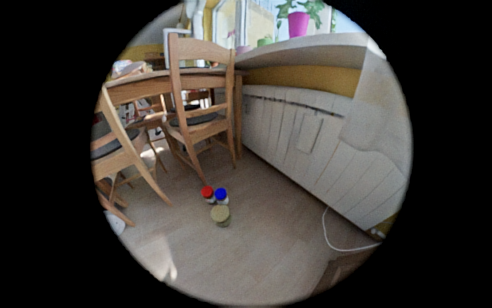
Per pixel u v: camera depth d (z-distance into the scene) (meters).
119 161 0.263
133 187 0.545
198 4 0.422
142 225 0.365
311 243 0.382
